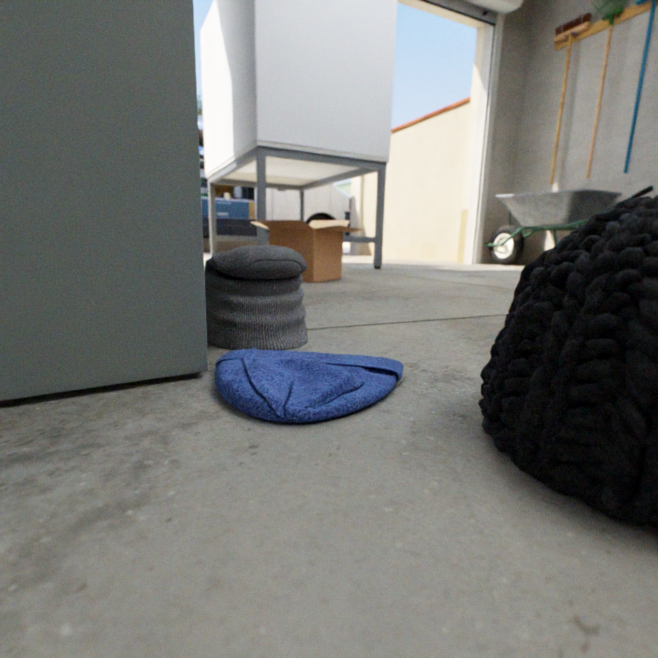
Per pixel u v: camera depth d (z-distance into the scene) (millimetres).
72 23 357
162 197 421
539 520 241
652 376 223
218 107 3047
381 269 2882
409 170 5769
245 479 276
